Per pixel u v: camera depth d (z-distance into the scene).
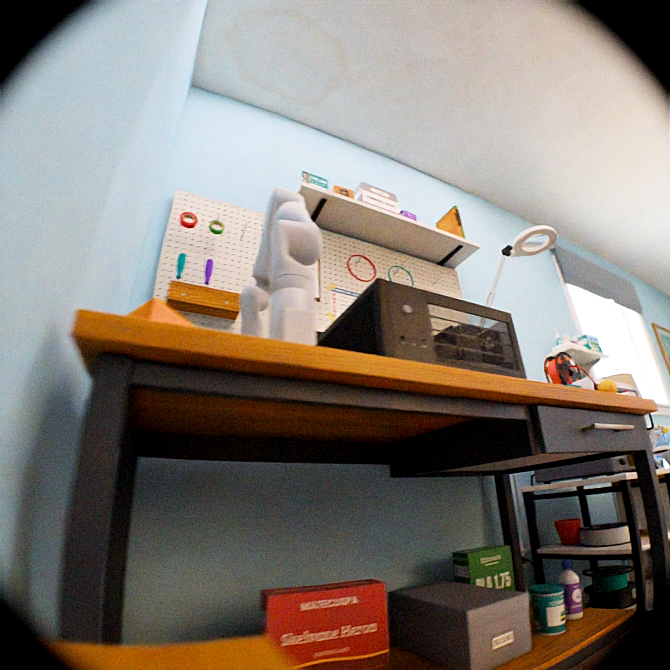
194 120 1.574
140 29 0.518
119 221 0.755
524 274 2.263
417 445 1.101
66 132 0.356
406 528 1.259
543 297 2.261
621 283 2.887
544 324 2.145
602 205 2.436
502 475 1.409
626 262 3.069
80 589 0.354
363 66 1.618
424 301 0.780
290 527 1.099
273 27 1.442
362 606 0.813
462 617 0.729
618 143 1.949
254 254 1.402
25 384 0.374
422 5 1.363
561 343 1.977
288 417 0.837
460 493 1.414
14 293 0.315
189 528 0.981
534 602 0.892
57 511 0.556
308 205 1.509
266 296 1.140
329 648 0.749
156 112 0.906
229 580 0.970
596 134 1.909
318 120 1.878
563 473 1.372
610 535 1.198
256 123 1.738
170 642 0.847
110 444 0.426
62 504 0.587
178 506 0.991
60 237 0.415
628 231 2.682
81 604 0.348
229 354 0.495
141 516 0.941
